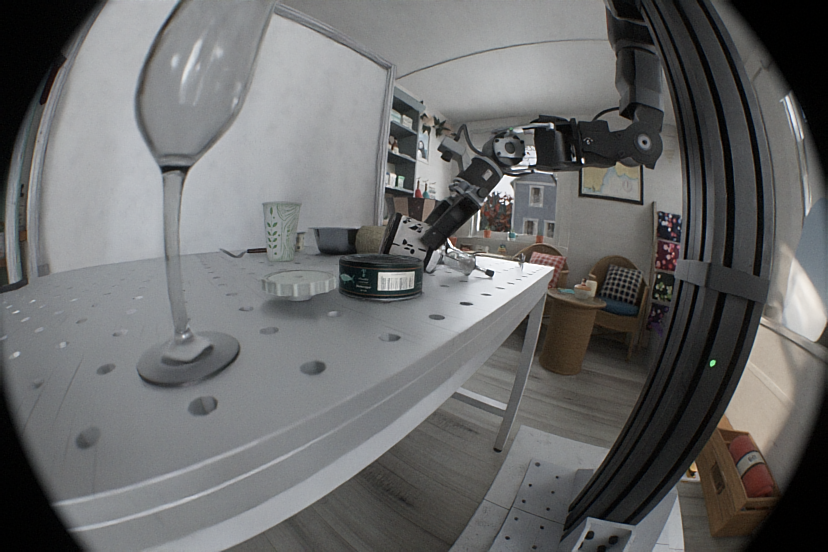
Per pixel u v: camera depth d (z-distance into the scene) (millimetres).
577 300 1283
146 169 340
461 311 197
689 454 79
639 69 153
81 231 218
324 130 762
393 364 110
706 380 80
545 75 1305
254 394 74
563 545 131
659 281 1451
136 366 63
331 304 192
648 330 1651
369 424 97
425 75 1610
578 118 1743
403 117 1706
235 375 82
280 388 81
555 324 1395
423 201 600
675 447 89
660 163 1355
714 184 67
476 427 948
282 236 405
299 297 187
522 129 302
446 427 950
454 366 159
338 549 389
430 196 2409
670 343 121
